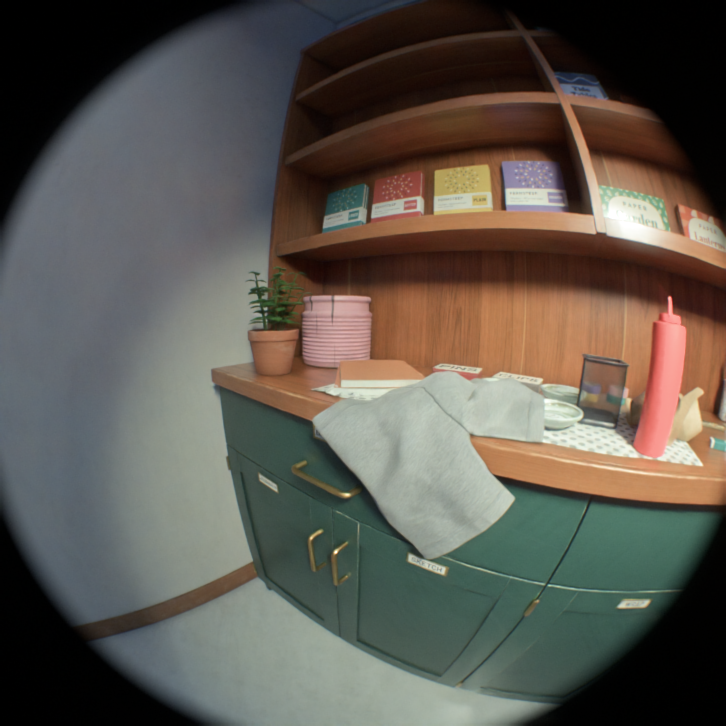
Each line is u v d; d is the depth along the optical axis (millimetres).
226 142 630
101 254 447
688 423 201
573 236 380
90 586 363
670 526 155
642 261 360
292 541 637
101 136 298
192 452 736
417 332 771
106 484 505
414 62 456
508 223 416
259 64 566
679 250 214
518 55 301
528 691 250
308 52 592
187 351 702
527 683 260
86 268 421
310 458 521
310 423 505
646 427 218
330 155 681
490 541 329
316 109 735
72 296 404
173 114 447
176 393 687
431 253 711
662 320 197
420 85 574
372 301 841
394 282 789
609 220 300
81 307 432
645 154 254
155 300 603
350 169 780
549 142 434
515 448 289
